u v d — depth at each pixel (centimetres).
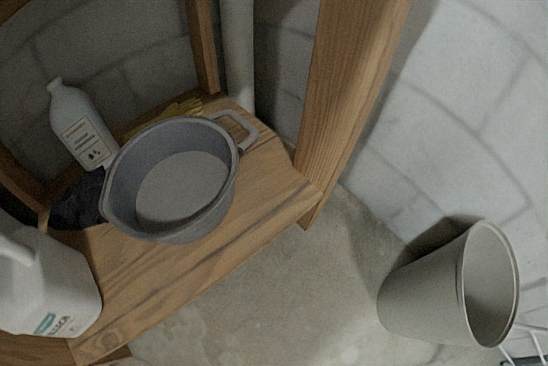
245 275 47.2
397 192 46.9
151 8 29.8
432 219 40.7
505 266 20.2
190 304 41.2
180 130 36.2
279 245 52.5
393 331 35.0
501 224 23.4
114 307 21.3
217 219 29.9
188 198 34.2
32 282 8.4
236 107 50.8
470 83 19.8
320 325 40.4
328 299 44.4
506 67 12.4
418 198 42.0
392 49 15.2
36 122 22.2
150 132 33.1
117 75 36.2
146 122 46.8
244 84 55.3
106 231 28.8
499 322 14.1
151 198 33.5
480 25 12.2
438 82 24.9
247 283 46.0
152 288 24.8
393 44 14.6
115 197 26.2
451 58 20.2
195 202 33.9
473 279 28.6
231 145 31.6
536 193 14.2
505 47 10.6
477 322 20.0
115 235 28.7
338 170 32.1
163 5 31.4
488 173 23.7
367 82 18.0
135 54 36.2
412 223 47.2
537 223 14.5
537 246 14.4
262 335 38.5
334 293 45.3
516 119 14.8
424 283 27.3
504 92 14.9
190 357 32.8
